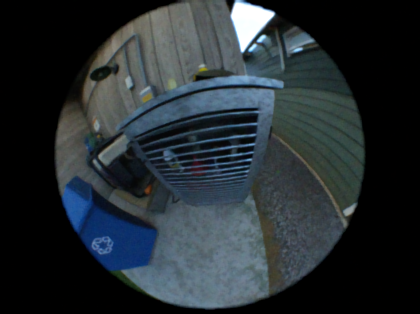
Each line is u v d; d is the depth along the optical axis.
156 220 0.572
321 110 0.303
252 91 0.140
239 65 0.332
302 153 0.794
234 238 0.402
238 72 0.370
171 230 0.498
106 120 0.498
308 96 0.413
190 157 0.618
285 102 0.913
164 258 0.257
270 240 0.293
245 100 0.156
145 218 0.574
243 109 0.354
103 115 0.439
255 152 0.255
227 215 0.579
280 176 0.731
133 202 0.470
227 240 0.399
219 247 0.360
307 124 0.604
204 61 0.335
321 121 0.353
